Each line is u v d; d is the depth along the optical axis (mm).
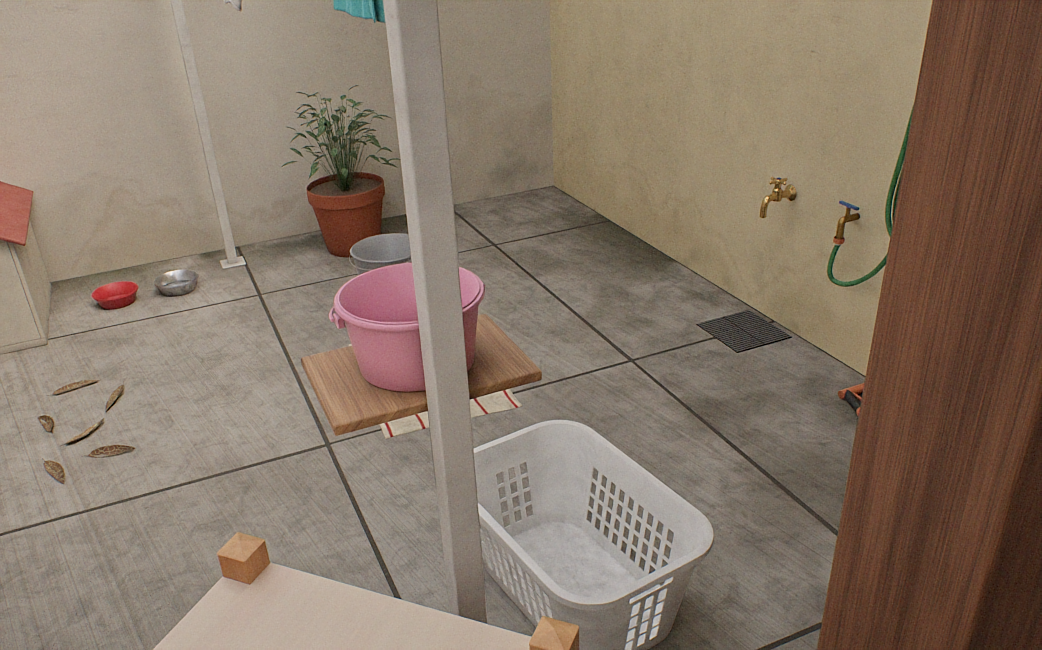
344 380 1056
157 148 3726
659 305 3294
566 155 4368
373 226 3830
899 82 2384
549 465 2180
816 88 2677
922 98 493
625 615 1712
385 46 3929
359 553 2168
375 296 1105
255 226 4042
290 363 3044
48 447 2652
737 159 3115
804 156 2795
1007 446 495
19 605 2067
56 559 2204
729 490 2312
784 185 2826
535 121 4388
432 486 2389
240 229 4020
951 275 503
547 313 3282
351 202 3690
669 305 3290
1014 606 564
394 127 4107
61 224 3702
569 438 2153
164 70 3608
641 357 2958
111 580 2127
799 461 2406
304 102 3891
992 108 454
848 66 2538
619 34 3645
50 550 2235
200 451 2594
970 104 465
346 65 3895
